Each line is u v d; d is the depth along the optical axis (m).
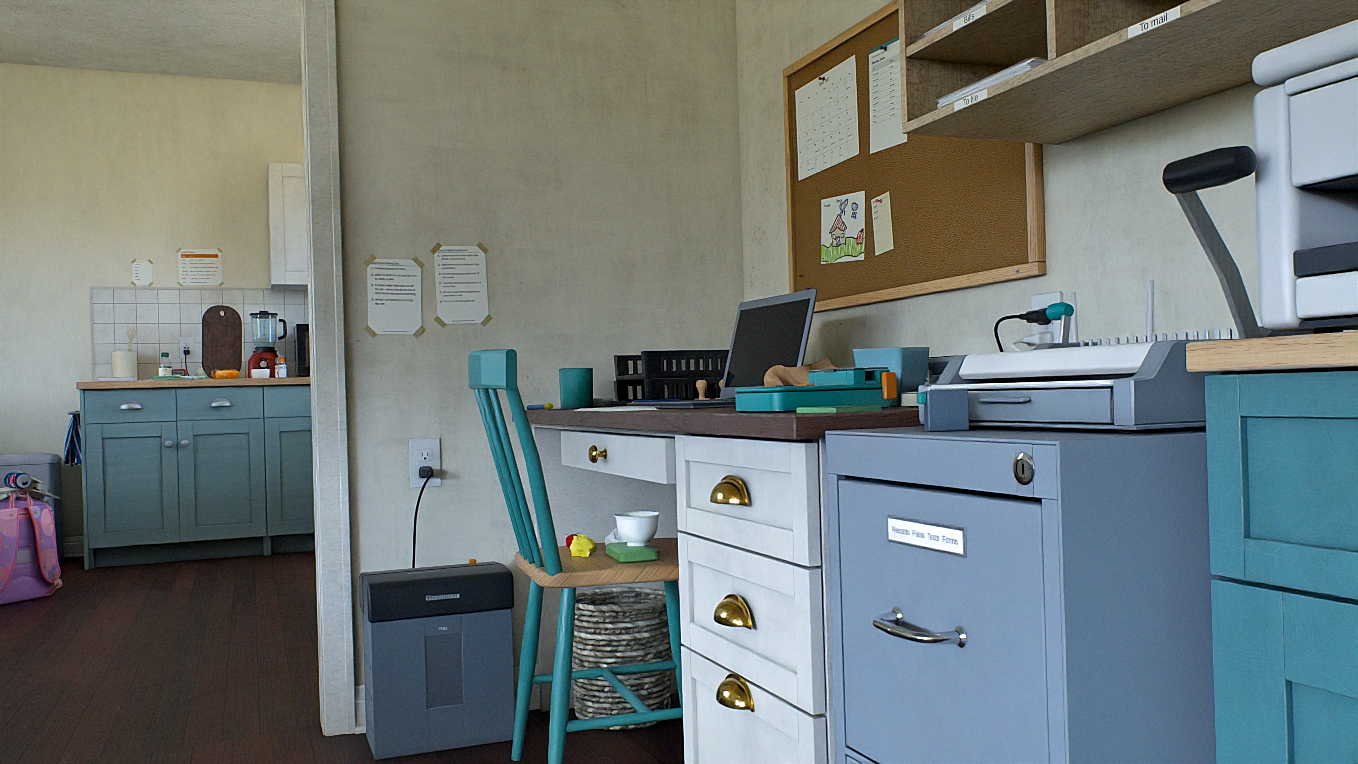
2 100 5.706
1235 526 0.909
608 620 2.488
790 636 1.392
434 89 2.652
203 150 6.059
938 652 1.086
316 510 2.551
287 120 6.223
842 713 1.267
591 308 2.790
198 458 5.486
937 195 2.098
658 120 2.865
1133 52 1.305
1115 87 1.458
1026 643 0.962
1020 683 0.970
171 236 5.993
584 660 2.664
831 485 1.277
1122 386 0.996
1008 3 1.455
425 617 2.393
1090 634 0.926
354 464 2.571
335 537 2.539
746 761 1.528
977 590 1.025
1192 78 1.426
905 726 1.145
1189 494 0.969
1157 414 0.995
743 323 2.381
